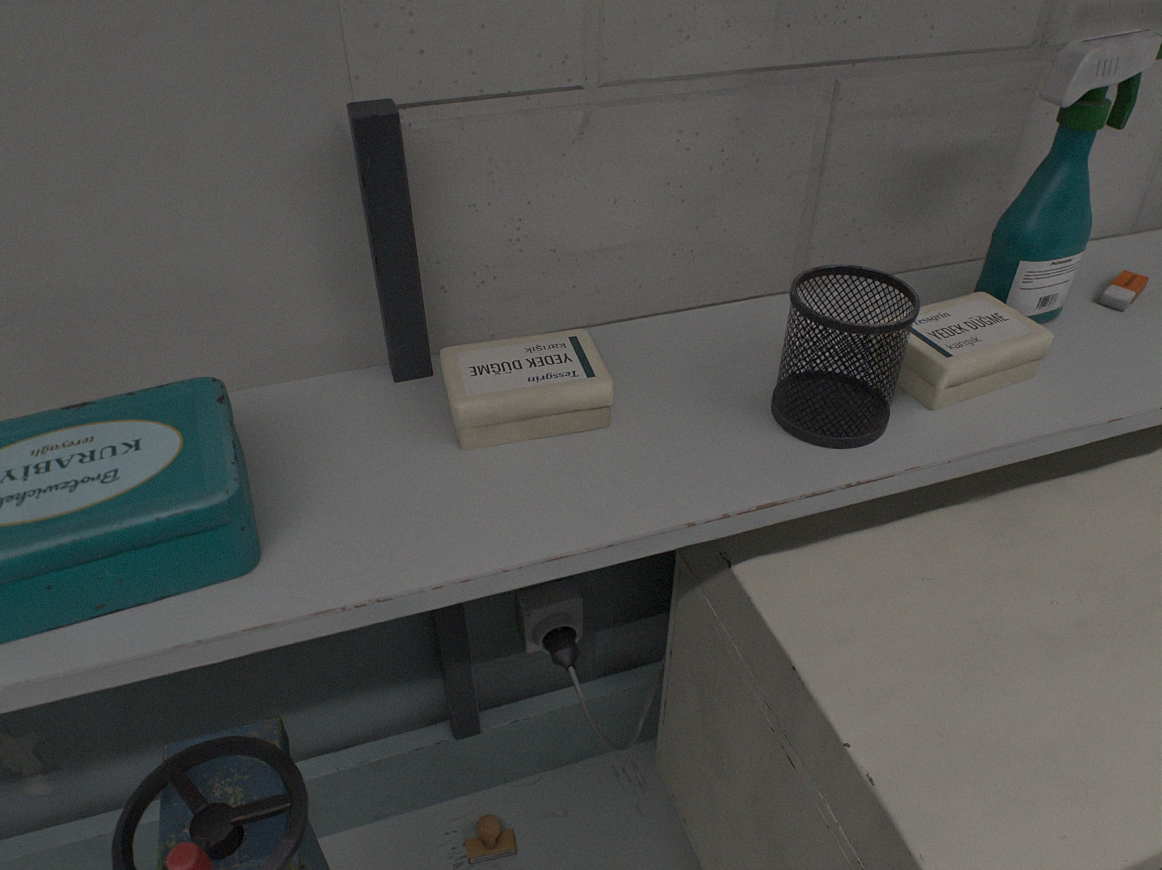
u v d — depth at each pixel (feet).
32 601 1.419
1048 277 2.160
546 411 1.848
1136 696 1.912
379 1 1.716
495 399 1.801
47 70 1.592
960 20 2.158
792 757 2.107
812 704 1.942
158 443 1.581
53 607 1.442
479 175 2.006
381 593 1.545
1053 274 2.161
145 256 1.862
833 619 2.106
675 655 2.871
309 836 2.094
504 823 3.260
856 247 2.497
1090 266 2.556
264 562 1.608
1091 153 2.569
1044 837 1.657
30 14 1.530
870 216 2.445
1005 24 2.206
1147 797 1.717
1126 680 1.947
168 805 1.728
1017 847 1.643
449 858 3.152
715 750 2.665
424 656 2.975
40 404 1.986
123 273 1.868
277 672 2.790
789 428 1.896
